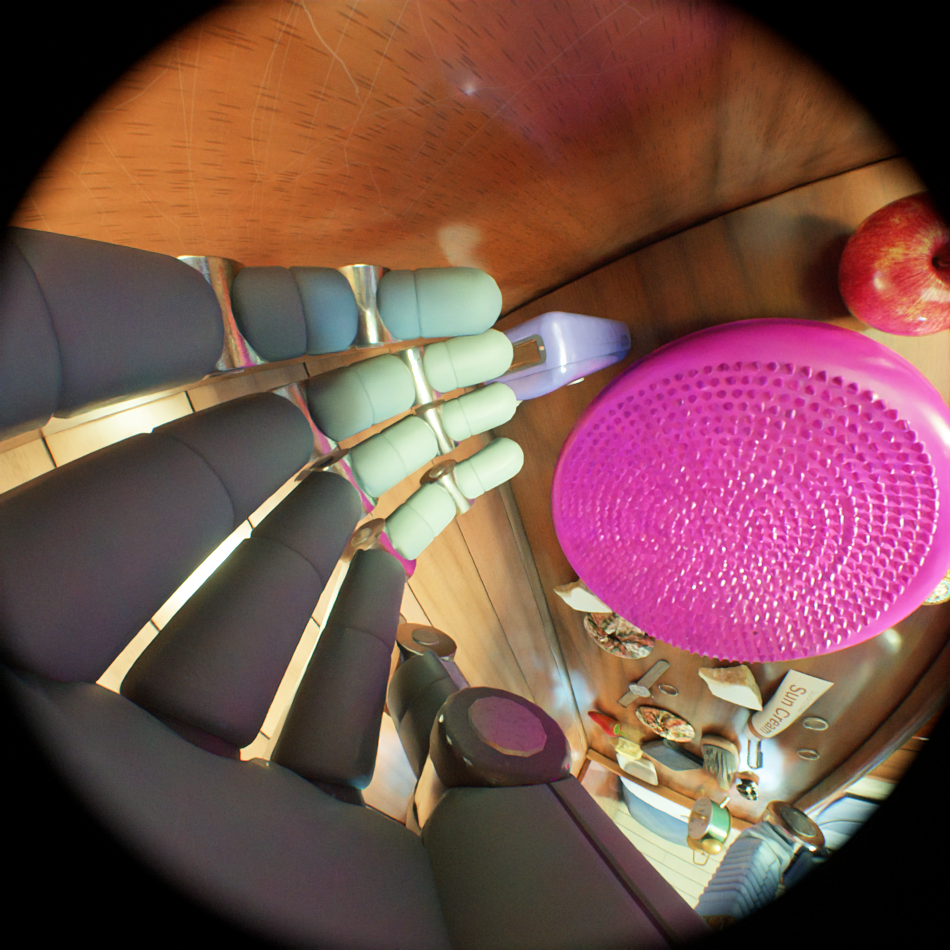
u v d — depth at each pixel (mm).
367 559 62
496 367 70
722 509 182
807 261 107
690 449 181
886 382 82
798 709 185
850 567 124
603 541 274
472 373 70
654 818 709
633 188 95
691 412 169
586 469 247
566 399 270
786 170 79
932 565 81
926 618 100
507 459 85
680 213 124
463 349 67
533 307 248
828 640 137
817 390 109
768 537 165
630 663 367
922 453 74
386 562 63
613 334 154
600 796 724
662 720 354
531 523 384
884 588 105
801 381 114
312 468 64
